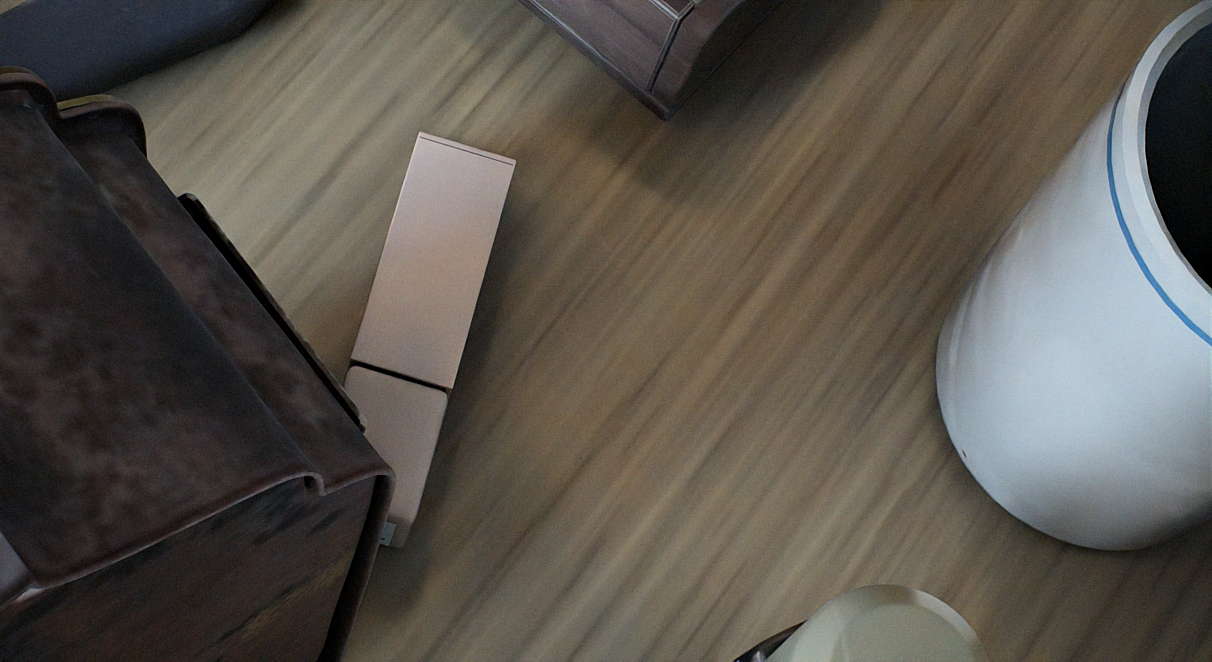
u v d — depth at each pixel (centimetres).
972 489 42.9
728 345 43.0
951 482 42.9
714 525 41.6
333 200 42.5
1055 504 41.0
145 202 29.8
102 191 29.5
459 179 41.1
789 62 45.7
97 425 25.6
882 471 42.7
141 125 31.2
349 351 41.4
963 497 42.8
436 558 40.3
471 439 41.3
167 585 27.5
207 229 32.7
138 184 30.0
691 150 44.5
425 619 39.8
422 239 40.5
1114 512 40.4
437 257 40.4
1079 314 36.6
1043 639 42.0
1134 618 42.6
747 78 45.4
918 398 43.4
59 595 24.7
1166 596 42.9
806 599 41.4
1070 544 42.9
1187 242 43.4
